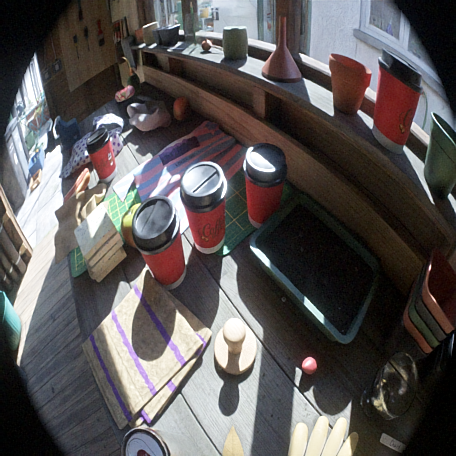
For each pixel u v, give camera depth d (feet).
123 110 2.729
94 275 1.339
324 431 0.820
